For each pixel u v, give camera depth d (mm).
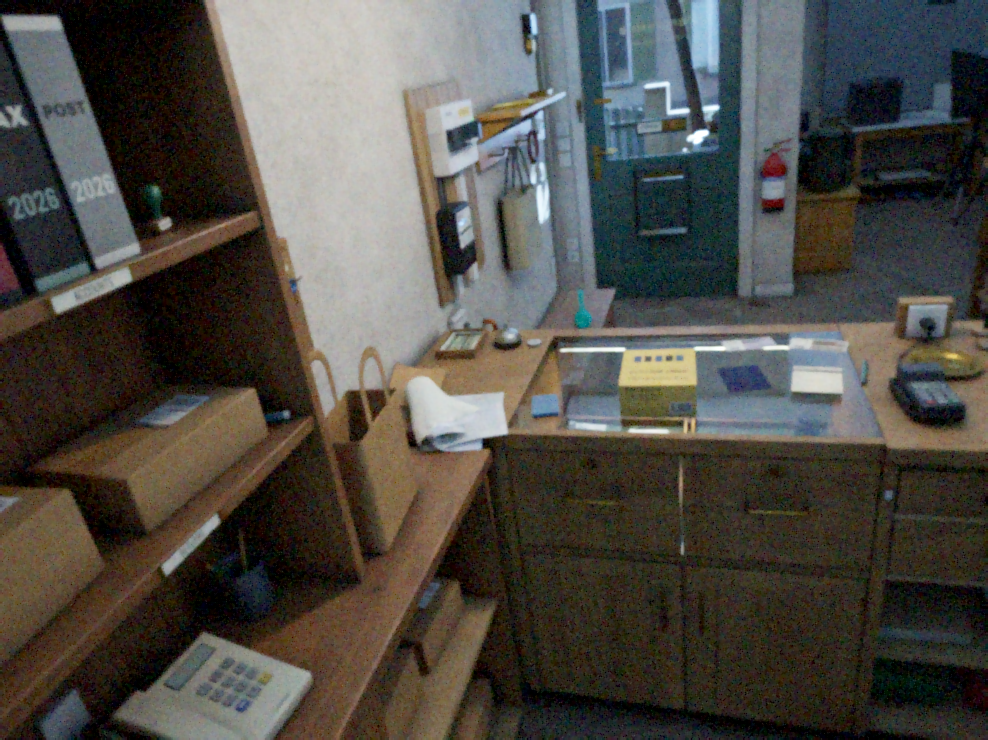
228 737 896
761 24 4044
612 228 4812
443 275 2266
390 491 1319
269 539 1242
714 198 4543
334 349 1653
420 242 2134
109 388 1028
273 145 1425
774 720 1764
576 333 2102
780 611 1609
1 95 630
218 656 1040
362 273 1784
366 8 1804
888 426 1421
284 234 1461
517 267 2931
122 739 910
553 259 3844
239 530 1203
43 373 928
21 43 648
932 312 1729
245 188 945
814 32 6704
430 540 1311
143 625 1090
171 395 1022
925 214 5976
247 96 1346
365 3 1799
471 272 2495
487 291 2761
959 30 6277
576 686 1907
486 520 1646
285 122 1464
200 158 944
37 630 704
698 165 4474
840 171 4732
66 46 693
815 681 1669
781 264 4594
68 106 695
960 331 1772
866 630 1572
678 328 2033
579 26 4313
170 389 1044
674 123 4410
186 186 970
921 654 1593
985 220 3772
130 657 1066
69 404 966
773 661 1678
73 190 700
